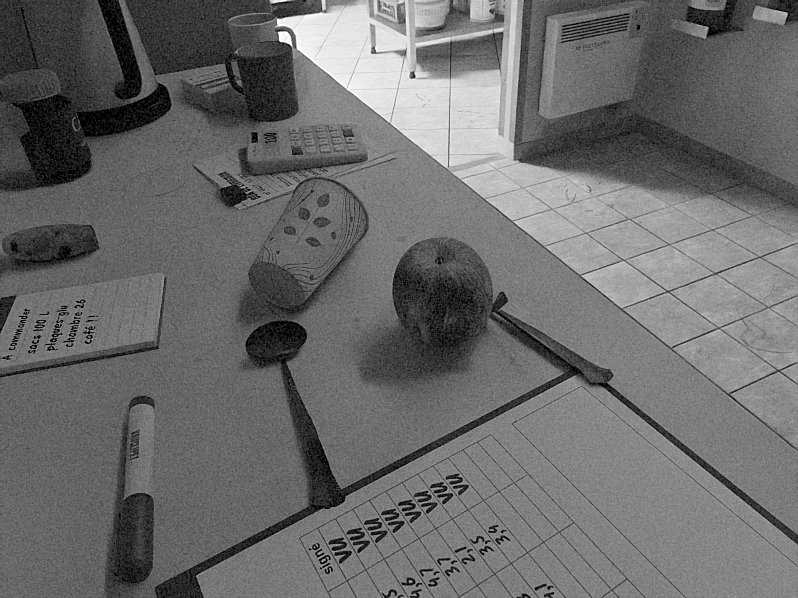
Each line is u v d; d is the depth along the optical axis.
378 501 0.378
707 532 0.352
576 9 2.519
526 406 0.433
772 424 1.548
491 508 0.370
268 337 0.495
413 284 0.446
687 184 2.549
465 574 0.339
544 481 0.384
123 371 0.489
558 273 0.567
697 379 0.454
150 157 0.813
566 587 0.331
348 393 0.459
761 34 2.301
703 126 2.652
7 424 0.450
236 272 0.592
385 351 0.494
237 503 0.388
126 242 0.645
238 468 0.410
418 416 0.438
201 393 0.466
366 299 0.549
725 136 2.568
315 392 0.461
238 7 1.138
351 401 0.453
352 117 0.892
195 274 0.592
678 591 0.326
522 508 0.370
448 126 3.146
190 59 1.150
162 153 0.822
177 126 0.895
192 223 0.670
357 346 0.500
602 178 2.624
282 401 0.456
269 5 1.159
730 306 1.918
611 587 0.330
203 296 0.564
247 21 1.041
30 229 0.610
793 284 1.991
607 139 2.936
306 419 0.431
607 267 2.112
